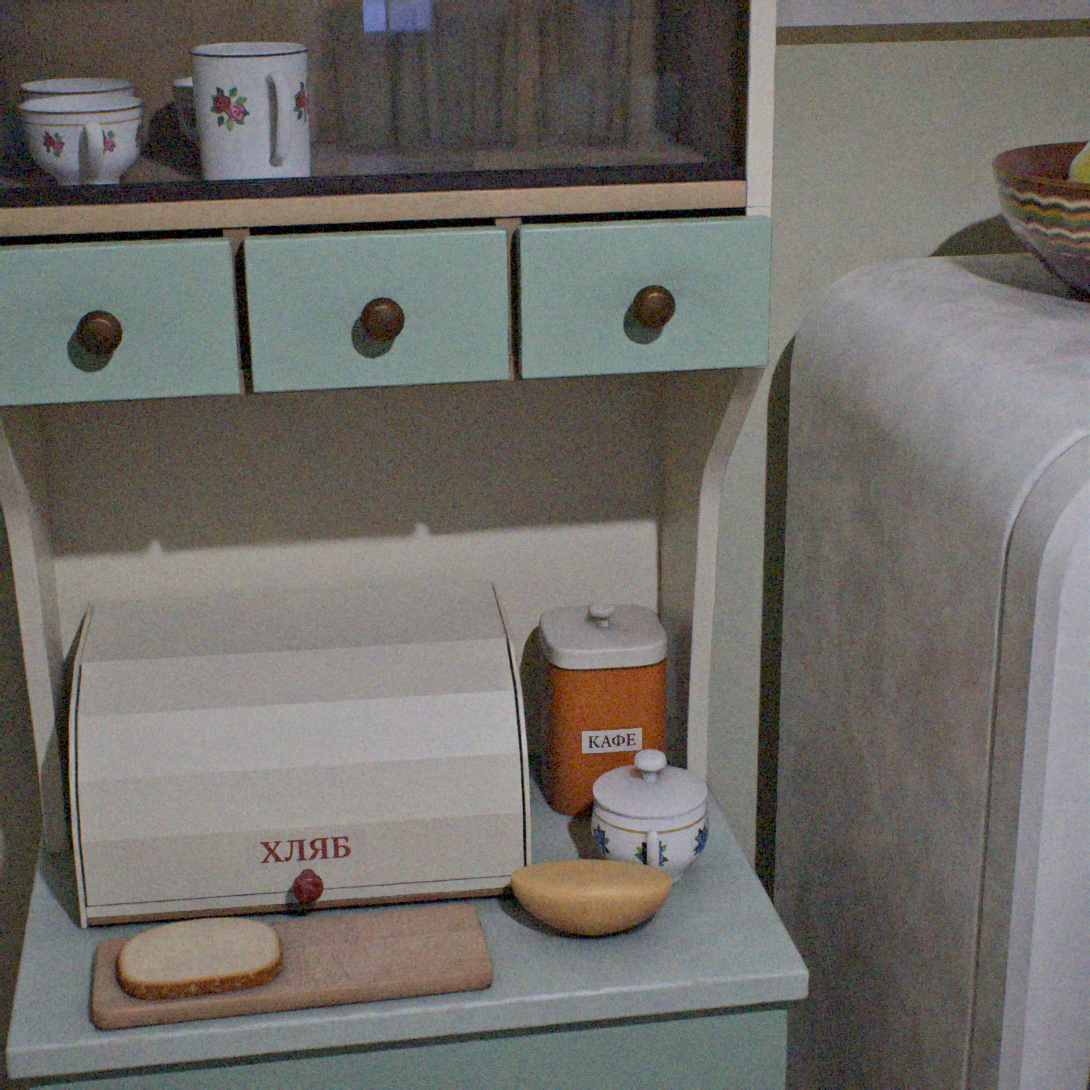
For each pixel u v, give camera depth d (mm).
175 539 1637
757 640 1791
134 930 1479
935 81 1645
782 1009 1443
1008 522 1194
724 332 1362
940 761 1328
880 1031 1500
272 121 1326
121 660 1522
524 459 1663
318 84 1539
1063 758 1171
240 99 1316
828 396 1527
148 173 1411
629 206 1342
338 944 1427
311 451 1631
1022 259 1600
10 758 1712
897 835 1429
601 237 1326
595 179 1339
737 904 1506
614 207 1341
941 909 1345
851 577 1498
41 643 1518
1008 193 1425
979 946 1291
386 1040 1380
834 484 1526
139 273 1284
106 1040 1345
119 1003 1357
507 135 1576
